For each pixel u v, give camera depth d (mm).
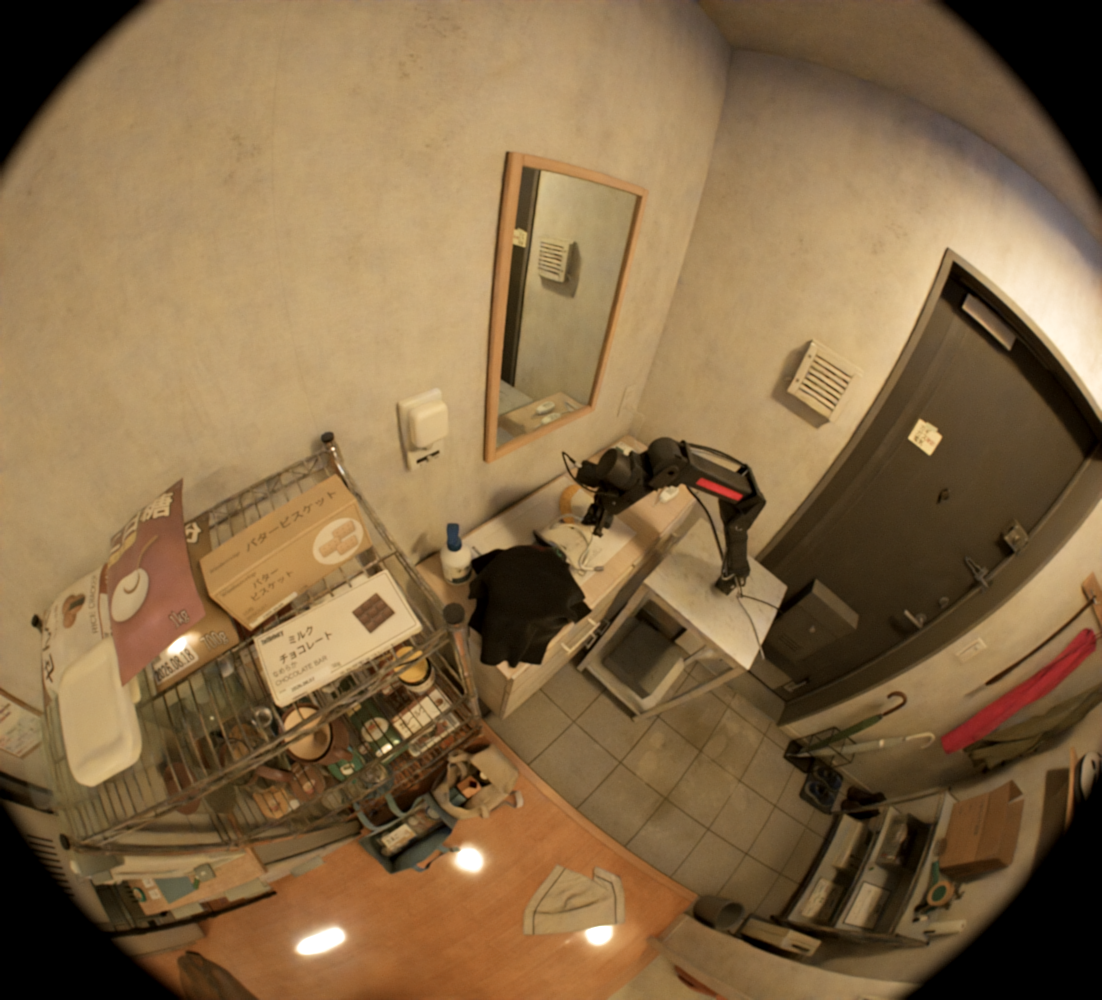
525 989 386
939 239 331
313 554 291
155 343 212
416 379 546
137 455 245
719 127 574
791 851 827
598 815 1078
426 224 385
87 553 204
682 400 1148
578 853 943
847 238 528
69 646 114
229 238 218
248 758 175
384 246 367
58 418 128
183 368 256
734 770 1216
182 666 190
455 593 803
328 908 536
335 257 330
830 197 498
